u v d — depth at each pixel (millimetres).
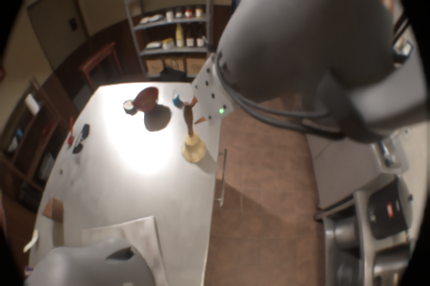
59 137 1216
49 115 975
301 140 1473
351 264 527
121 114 496
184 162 387
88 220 268
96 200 305
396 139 355
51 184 296
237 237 973
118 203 312
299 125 88
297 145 1435
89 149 402
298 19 51
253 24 83
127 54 1976
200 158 389
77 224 251
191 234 287
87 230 245
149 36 1740
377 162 367
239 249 921
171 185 350
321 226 929
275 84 106
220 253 909
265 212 1070
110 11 1322
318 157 1072
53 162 969
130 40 1772
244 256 889
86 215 274
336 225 756
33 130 687
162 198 330
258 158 1353
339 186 723
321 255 781
